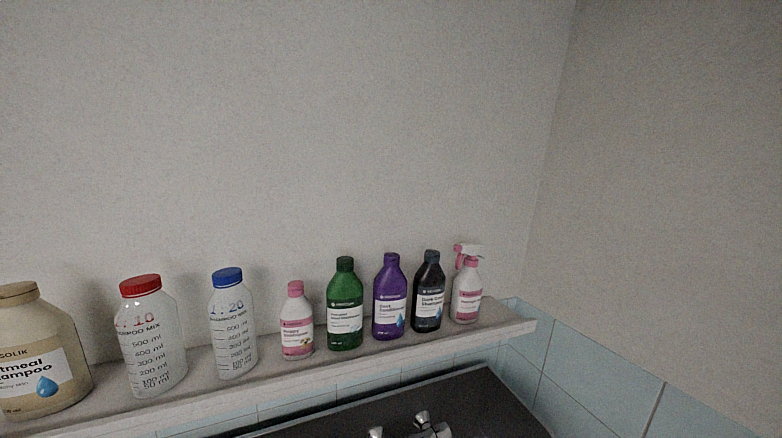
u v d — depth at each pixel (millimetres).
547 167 615
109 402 325
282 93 388
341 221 475
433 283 468
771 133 315
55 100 306
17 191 314
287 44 375
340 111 425
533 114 574
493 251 640
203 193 385
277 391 352
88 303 368
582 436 547
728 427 352
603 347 502
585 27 521
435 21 443
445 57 466
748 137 332
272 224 432
